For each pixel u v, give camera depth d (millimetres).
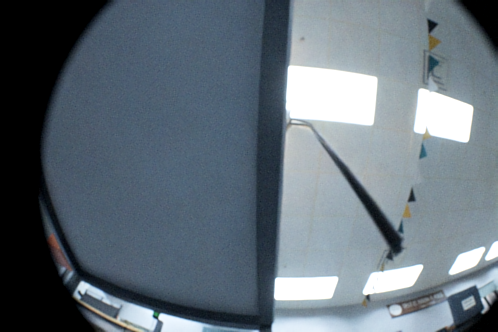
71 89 391
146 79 417
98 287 653
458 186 2870
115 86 413
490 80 2172
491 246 3668
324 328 3257
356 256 3245
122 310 2814
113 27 346
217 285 655
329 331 3186
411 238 3189
